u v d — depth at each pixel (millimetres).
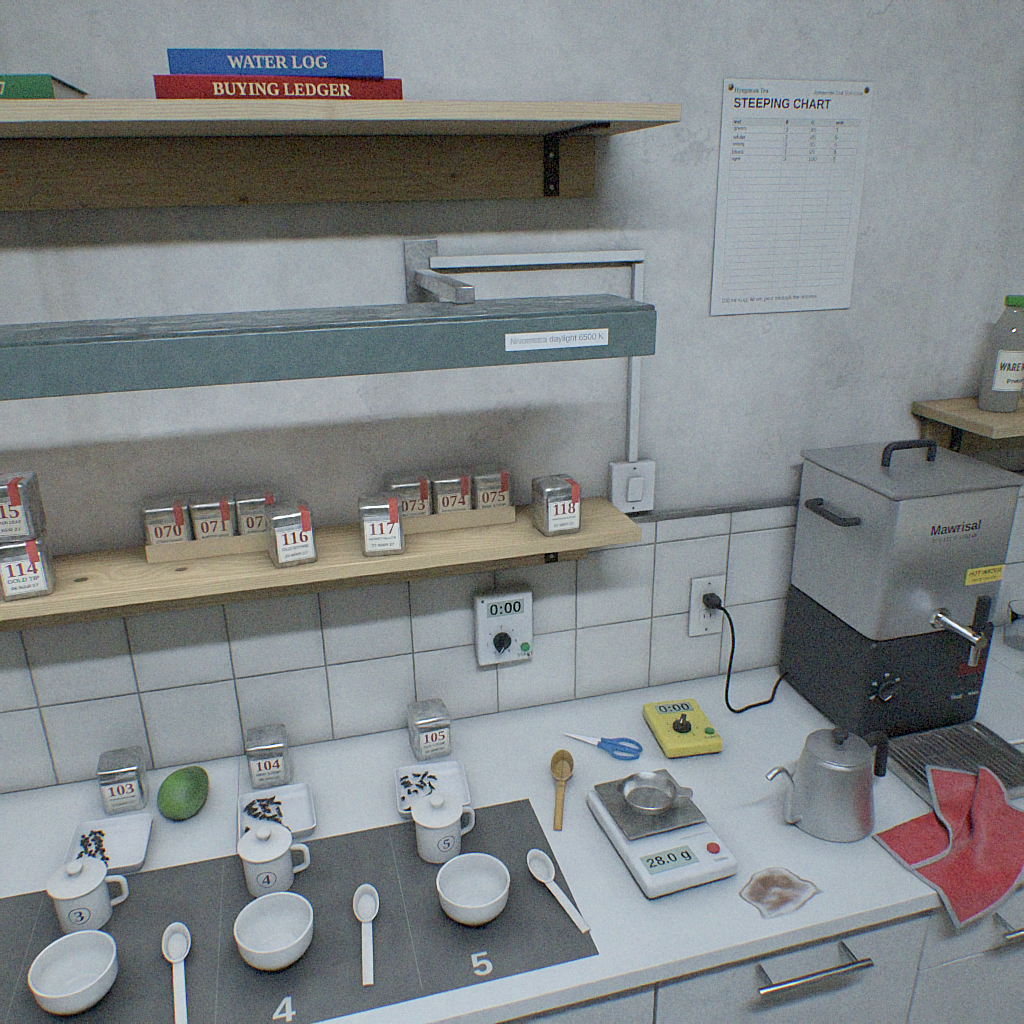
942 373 1586
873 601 1354
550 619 1527
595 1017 1072
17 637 1289
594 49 1237
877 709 1416
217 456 1289
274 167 1164
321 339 879
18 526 1100
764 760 1415
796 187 1386
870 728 1427
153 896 1157
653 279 1377
